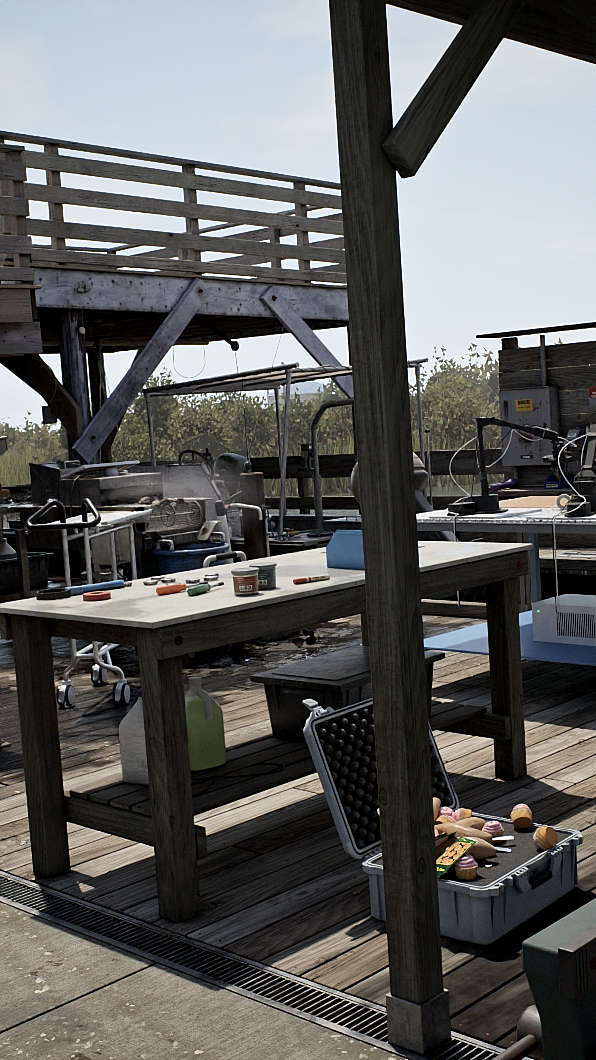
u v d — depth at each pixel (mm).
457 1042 2801
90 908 3722
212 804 3777
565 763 4884
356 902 3631
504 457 7847
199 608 3610
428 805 2748
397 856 2736
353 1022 2923
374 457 2661
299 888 3769
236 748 4413
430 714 4699
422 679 2727
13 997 3154
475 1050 2754
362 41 2569
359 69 2578
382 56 2610
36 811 3992
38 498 8749
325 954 3292
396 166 2629
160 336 11266
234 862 4030
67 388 10830
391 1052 2768
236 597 3786
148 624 3430
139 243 11158
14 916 3691
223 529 8355
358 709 3753
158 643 3457
